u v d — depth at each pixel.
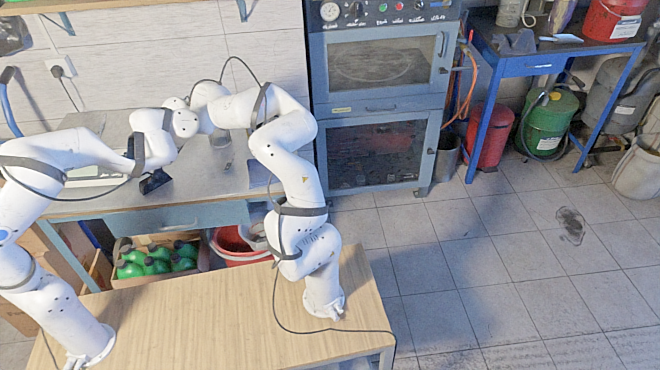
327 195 2.350
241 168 1.430
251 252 1.676
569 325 1.860
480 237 2.239
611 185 2.490
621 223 2.275
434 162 2.464
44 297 0.933
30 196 0.741
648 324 1.850
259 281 1.298
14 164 0.730
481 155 2.541
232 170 1.424
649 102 2.351
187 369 1.105
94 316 1.229
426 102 1.989
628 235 2.213
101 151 0.863
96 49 1.488
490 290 2.002
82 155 0.841
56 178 0.760
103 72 1.550
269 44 1.549
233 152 1.488
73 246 1.703
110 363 1.125
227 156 1.481
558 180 2.537
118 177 1.368
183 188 1.367
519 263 2.109
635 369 1.711
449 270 2.094
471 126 2.493
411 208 2.411
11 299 0.957
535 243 2.197
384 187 2.357
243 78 1.632
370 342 1.142
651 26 2.171
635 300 1.937
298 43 1.559
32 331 1.870
